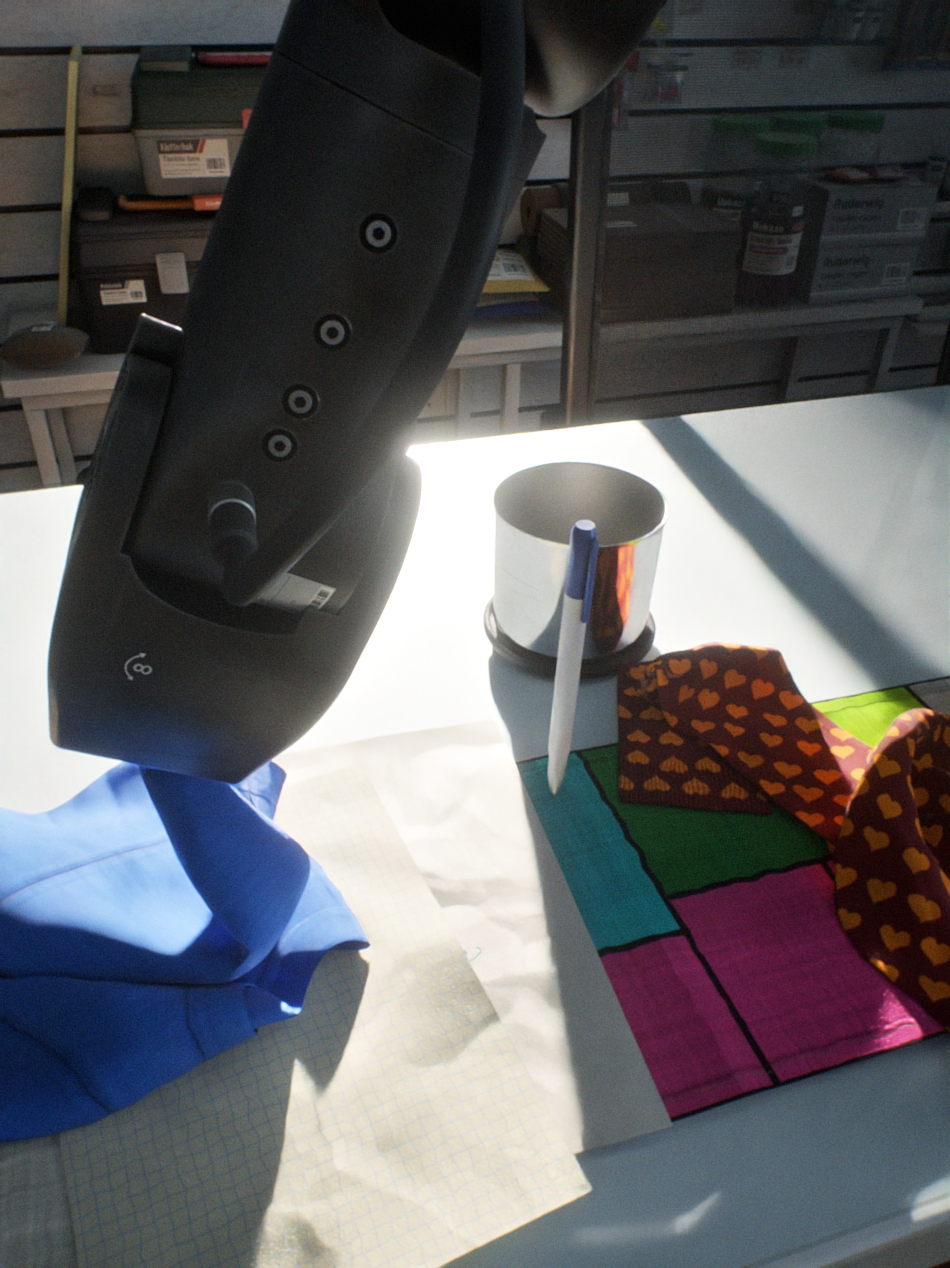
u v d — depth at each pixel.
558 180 1.854
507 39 0.167
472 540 0.645
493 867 0.418
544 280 1.778
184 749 0.304
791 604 0.594
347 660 0.287
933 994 0.371
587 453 0.750
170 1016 0.332
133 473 0.247
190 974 0.341
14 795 0.456
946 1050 0.364
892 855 0.403
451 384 2.009
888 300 1.037
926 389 0.866
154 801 0.335
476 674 0.534
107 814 0.432
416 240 0.225
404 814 0.441
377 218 0.220
